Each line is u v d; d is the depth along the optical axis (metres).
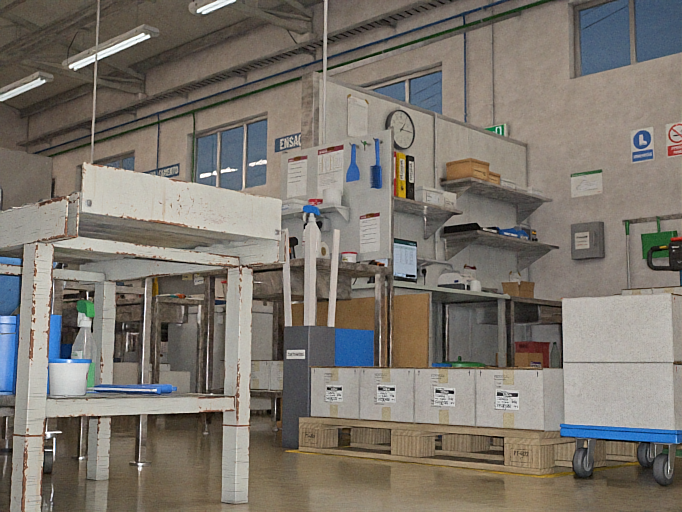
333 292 4.209
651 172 7.321
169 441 4.376
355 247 5.036
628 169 7.463
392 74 9.409
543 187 8.012
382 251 4.893
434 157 7.171
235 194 2.263
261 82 10.888
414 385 3.586
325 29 5.406
